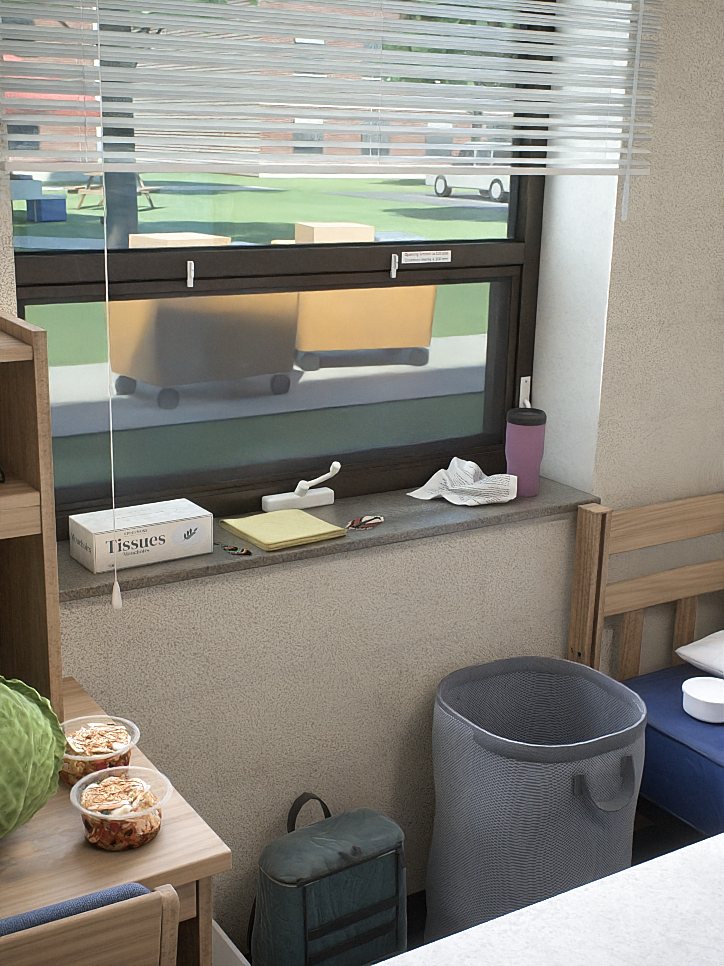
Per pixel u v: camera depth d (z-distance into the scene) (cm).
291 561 223.2
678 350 262.7
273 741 230.9
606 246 247.0
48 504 167.8
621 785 221.9
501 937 126.5
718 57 248.4
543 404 269.6
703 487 277.6
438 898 237.4
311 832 222.5
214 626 217.9
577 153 250.8
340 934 220.2
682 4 240.1
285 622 225.8
